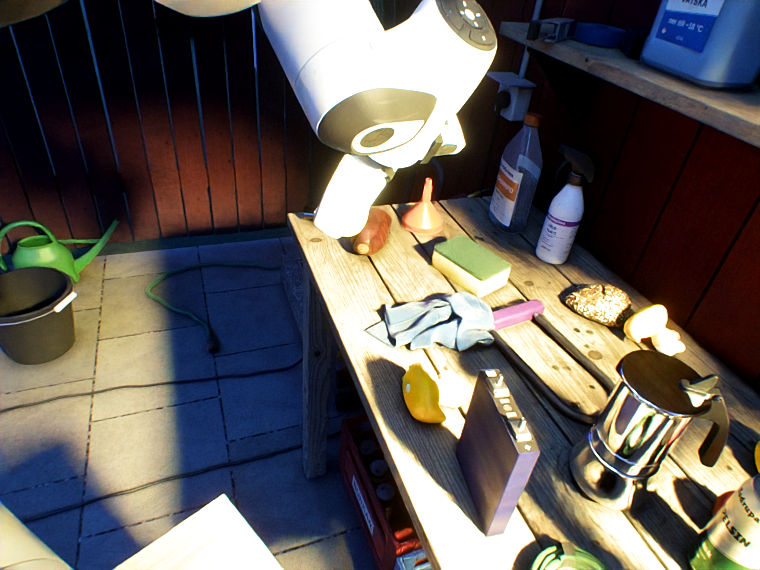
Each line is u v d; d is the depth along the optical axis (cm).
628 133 100.0
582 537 58.6
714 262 87.0
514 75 127.9
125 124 209.7
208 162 230.9
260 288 230.8
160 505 146.0
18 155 202.4
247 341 202.8
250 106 223.5
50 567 24.7
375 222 100.3
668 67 73.1
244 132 229.0
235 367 191.1
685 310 93.5
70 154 208.9
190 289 225.0
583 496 62.9
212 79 211.6
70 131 204.1
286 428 171.9
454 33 41.6
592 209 111.7
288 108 229.8
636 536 59.4
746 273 82.2
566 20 86.4
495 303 92.8
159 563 59.3
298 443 167.5
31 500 143.2
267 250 255.9
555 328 85.9
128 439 162.0
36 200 214.3
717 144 83.8
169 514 144.4
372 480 145.0
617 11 98.6
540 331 87.8
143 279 227.0
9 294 184.6
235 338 203.4
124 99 204.3
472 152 154.4
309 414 139.3
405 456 64.8
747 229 81.1
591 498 62.8
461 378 76.8
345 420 147.2
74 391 174.6
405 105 43.1
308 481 156.9
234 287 229.3
